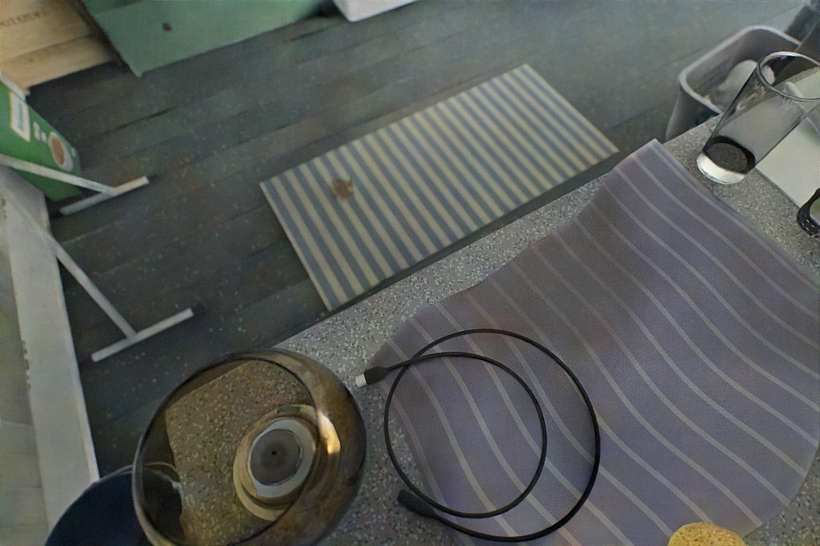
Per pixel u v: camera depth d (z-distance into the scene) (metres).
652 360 0.398
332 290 1.422
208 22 1.860
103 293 1.414
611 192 0.488
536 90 1.885
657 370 0.394
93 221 1.544
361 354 0.398
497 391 0.383
